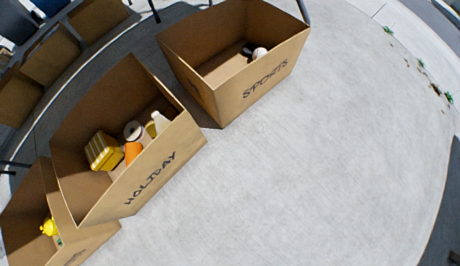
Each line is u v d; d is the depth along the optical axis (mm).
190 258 394
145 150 258
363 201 445
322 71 610
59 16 1036
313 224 429
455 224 360
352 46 688
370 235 403
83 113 322
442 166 473
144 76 432
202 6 765
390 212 424
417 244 363
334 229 420
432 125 552
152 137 478
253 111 543
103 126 415
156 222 425
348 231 415
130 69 372
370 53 684
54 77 605
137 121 490
